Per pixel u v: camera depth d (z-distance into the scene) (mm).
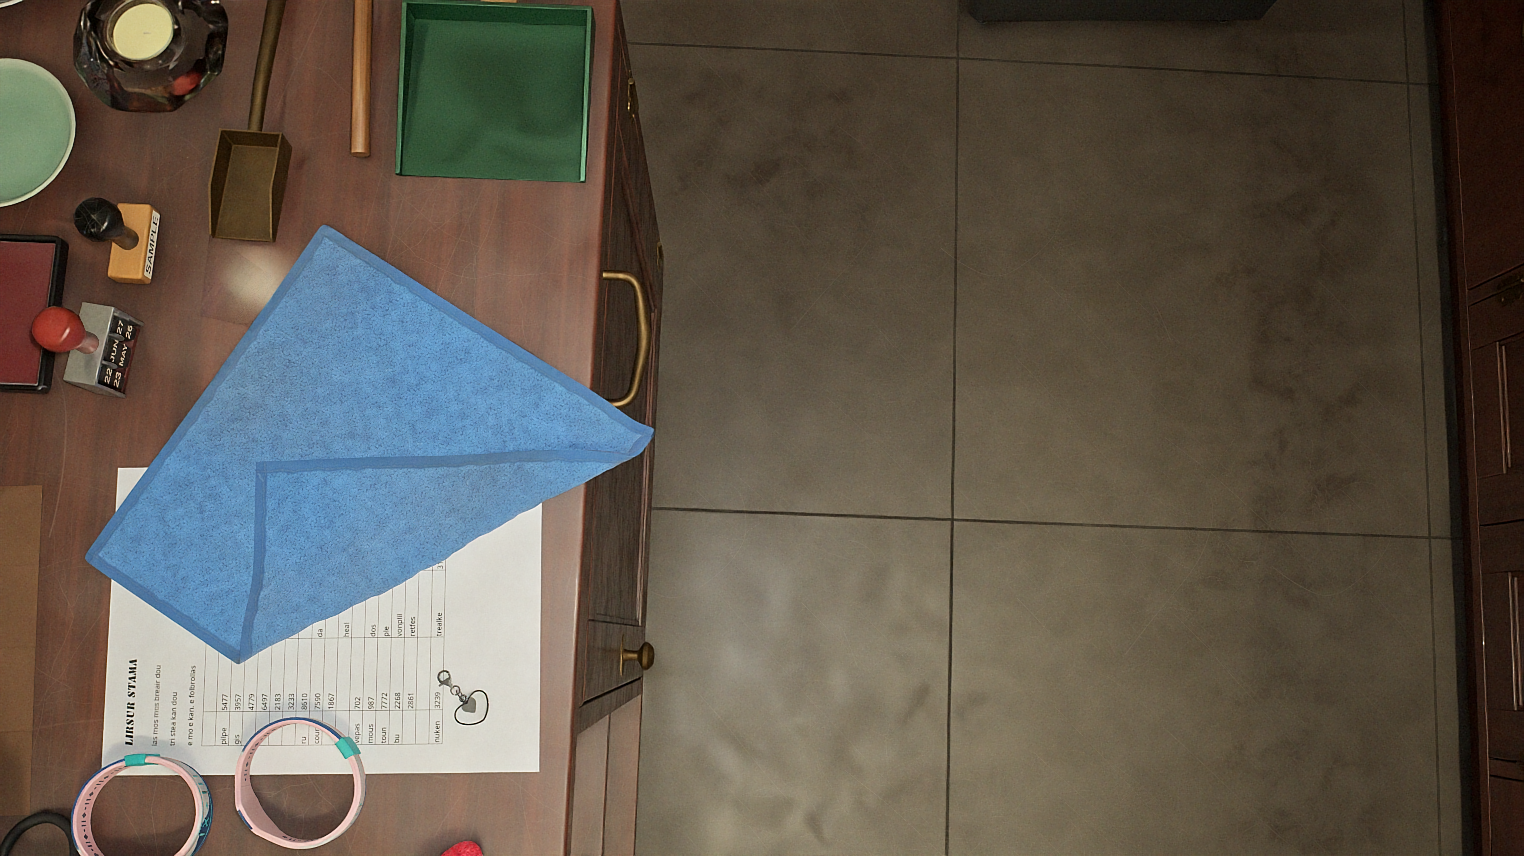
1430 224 1678
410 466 726
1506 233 1491
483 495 719
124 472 726
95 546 717
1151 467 1617
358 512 721
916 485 1606
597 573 931
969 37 1700
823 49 1692
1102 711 1569
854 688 1565
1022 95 1689
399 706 710
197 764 702
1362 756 1569
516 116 764
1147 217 1668
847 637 1575
